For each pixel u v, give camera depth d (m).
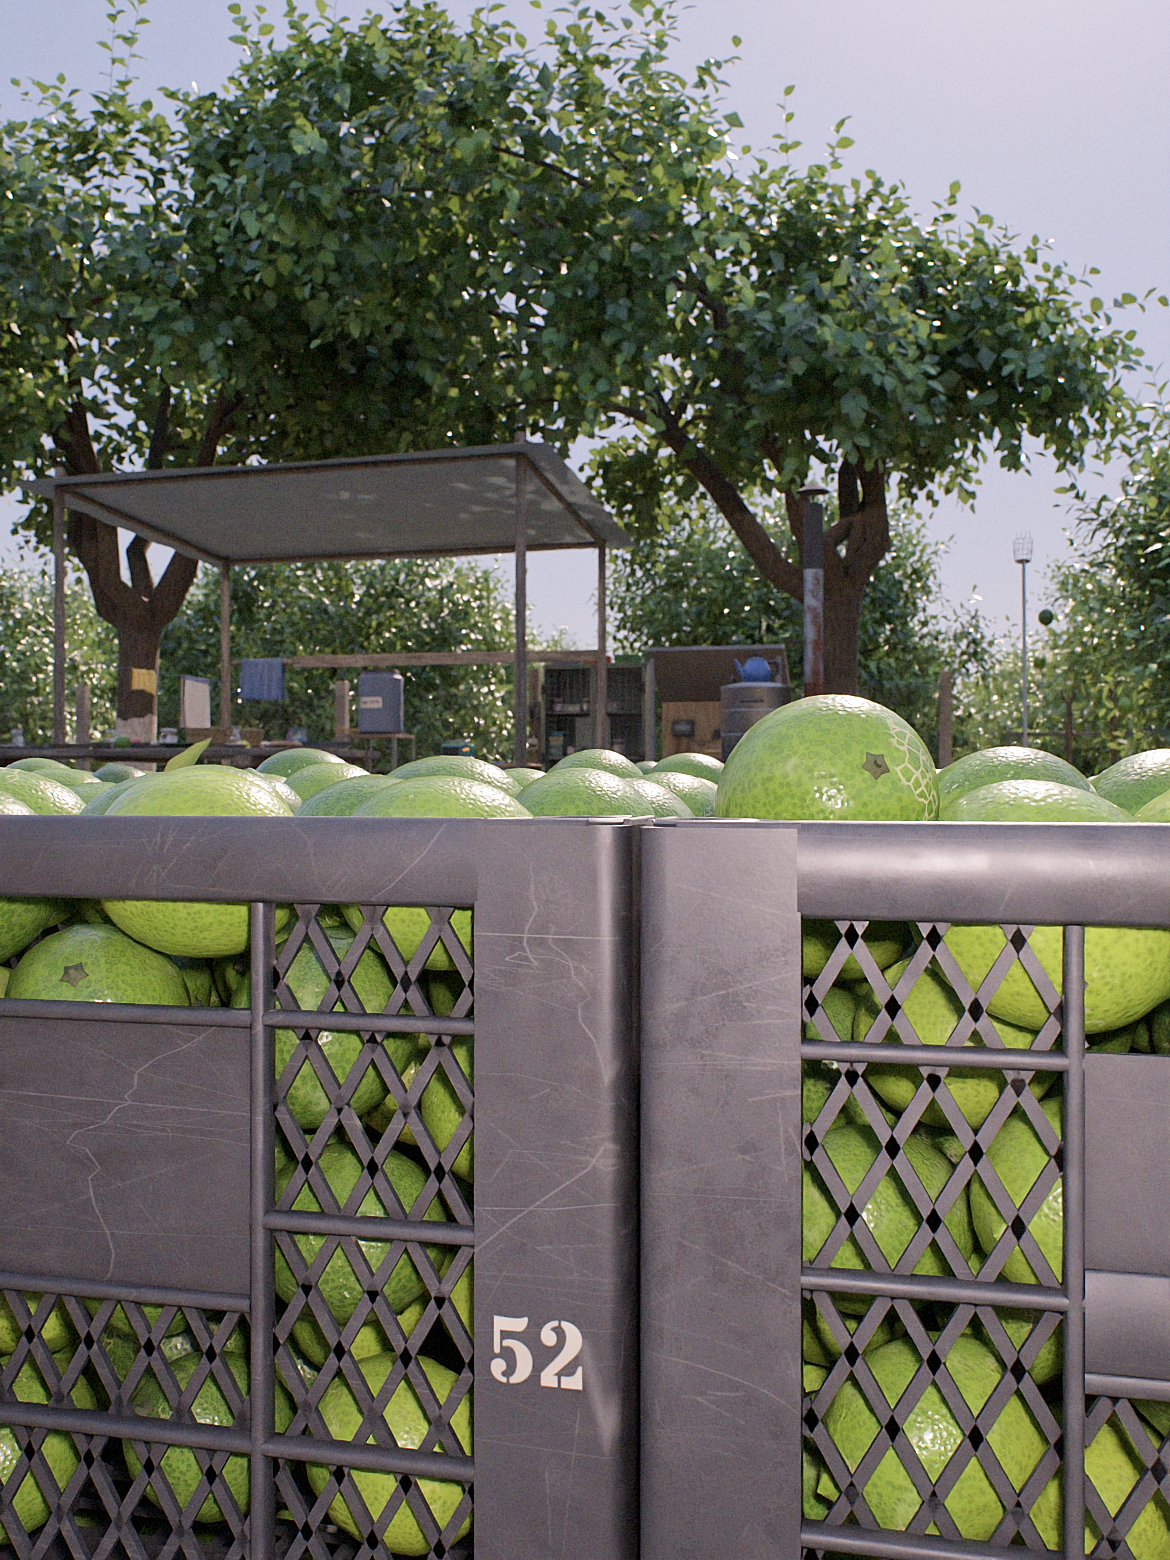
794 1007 0.388
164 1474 0.459
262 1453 0.441
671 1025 0.397
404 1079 0.591
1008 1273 0.401
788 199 9.112
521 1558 0.420
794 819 0.438
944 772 0.491
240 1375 0.484
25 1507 0.489
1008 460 8.345
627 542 8.934
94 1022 0.460
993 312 9.036
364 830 0.432
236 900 0.444
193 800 0.470
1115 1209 0.374
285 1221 0.439
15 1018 0.467
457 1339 0.432
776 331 8.241
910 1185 0.388
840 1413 0.417
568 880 0.417
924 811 0.444
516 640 7.043
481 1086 0.423
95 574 11.093
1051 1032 0.379
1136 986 0.386
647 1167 0.400
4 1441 0.488
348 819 0.435
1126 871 0.367
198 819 0.447
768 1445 0.390
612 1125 0.414
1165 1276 0.366
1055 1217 0.385
